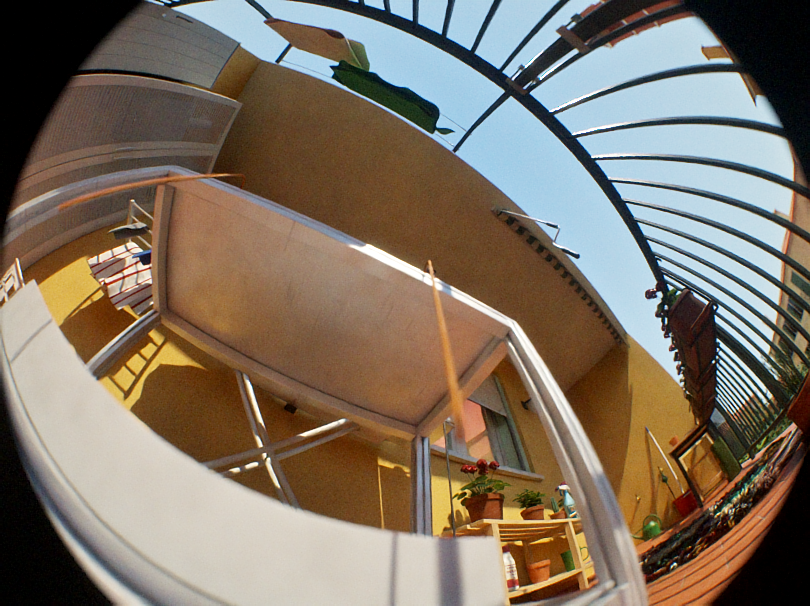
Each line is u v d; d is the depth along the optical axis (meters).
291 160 2.092
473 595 0.123
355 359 0.616
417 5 0.311
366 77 0.754
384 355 0.609
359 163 2.146
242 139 1.911
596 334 3.076
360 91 0.885
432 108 0.856
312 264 0.498
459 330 0.572
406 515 0.871
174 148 0.952
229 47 0.755
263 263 0.495
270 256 0.487
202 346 0.567
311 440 0.926
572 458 0.256
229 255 0.482
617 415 2.564
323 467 0.860
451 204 2.344
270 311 0.553
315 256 0.490
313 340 0.591
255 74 1.519
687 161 0.244
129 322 0.639
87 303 0.467
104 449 0.069
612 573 0.103
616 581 0.090
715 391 0.718
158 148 0.810
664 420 1.878
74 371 0.076
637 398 2.406
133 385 0.522
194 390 0.724
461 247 2.557
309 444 0.767
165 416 0.563
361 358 0.614
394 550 0.148
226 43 0.695
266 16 0.423
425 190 2.281
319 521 0.145
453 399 0.171
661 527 1.074
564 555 0.763
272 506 0.136
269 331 0.581
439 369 0.629
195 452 0.566
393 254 2.603
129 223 0.637
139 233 0.644
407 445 1.093
